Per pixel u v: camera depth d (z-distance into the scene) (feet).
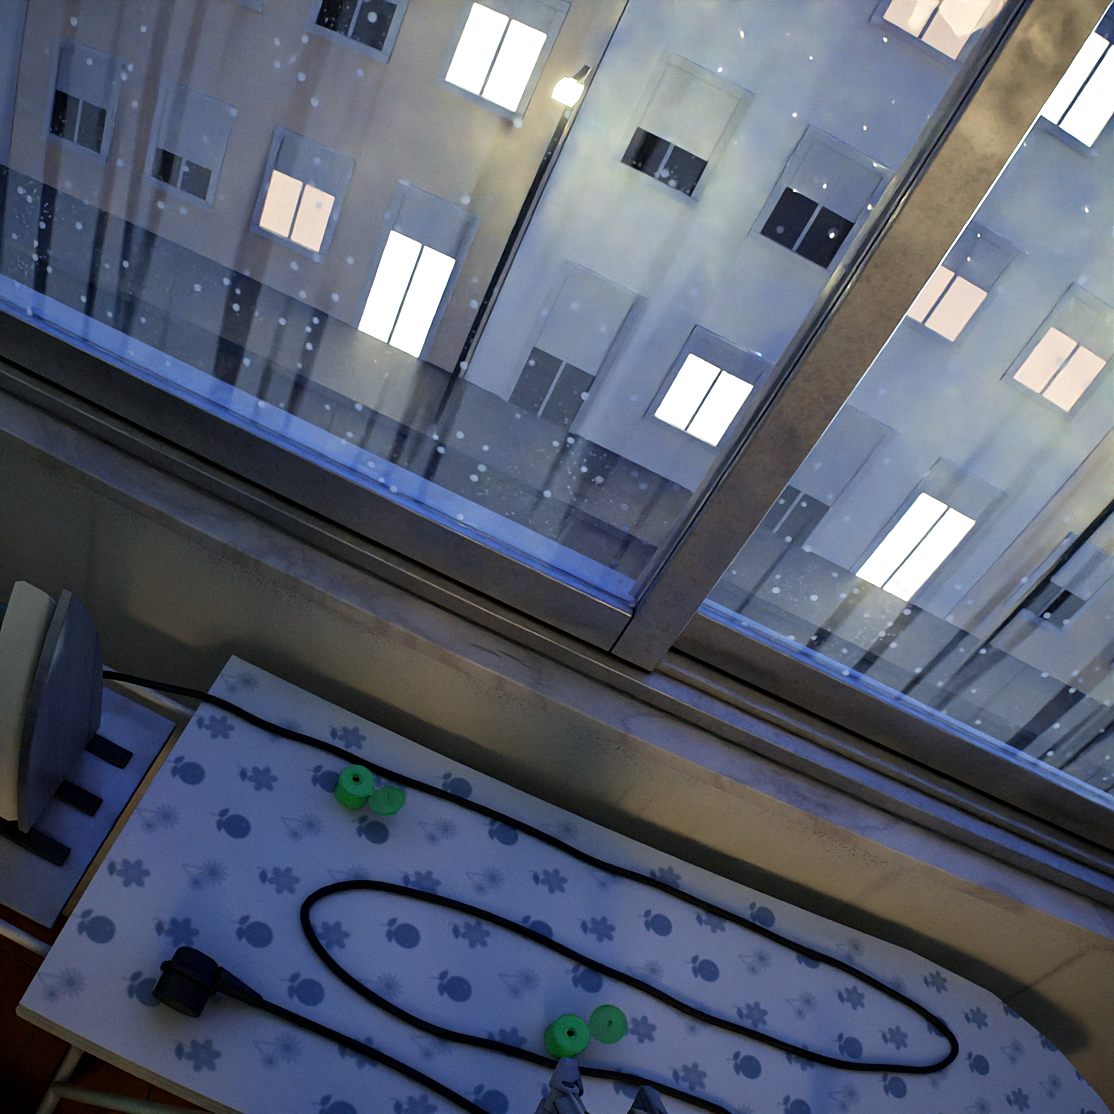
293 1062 1.981
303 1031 2.041
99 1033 1.844
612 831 2.792
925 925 3.018
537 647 2.746
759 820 2.849
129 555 2.752
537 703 2.680
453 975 2.288
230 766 2.445
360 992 2.152
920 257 1.915
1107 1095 3.573
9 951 4.279
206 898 2.170
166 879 2.159
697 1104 2.257
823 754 2.831
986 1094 2.586
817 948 2.764
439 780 2.683
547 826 2.717
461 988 2.271
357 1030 2.094
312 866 2.345
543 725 2.789
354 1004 2.136
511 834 2.651
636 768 2.818
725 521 2.413
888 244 1.915
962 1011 2.784
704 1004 2.491
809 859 2.917
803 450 2.247
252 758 2.489
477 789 2.712
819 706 2.905
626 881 2.686
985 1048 2.709
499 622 2.719
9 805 2.081
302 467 2.597
